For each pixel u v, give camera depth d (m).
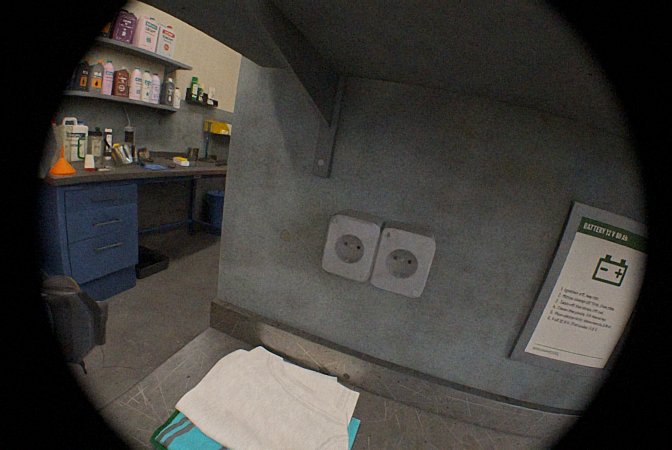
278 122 0.404
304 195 0.416
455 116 0.337
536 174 0.323
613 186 0.296
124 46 1.639
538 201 0.328
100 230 1.506
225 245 0.477
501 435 0.374
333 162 0.393
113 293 1.730
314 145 0.396
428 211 0.370
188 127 2.729
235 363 0.403
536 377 0.370
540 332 0.353
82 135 1.607
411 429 0.373
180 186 2.844
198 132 2.883
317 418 0.347
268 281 0.467
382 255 0.340
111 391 1.069
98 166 1.586
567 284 0.331
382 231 0.352
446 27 0.172
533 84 0.225
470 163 0.343
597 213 0.301
